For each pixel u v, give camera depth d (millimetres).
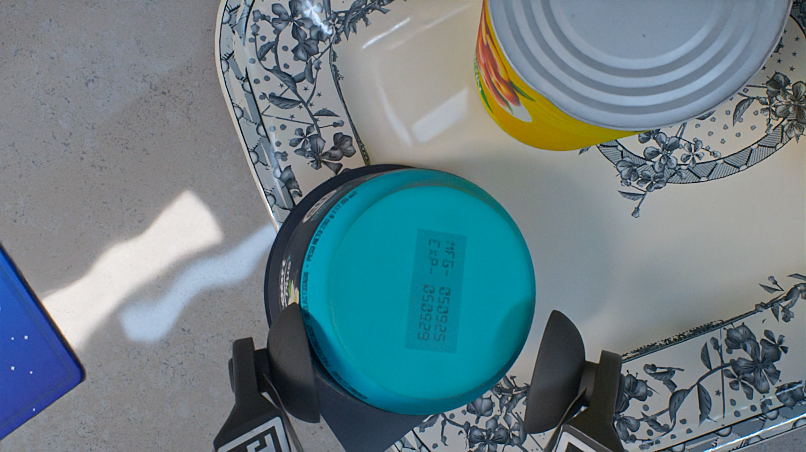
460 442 230
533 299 189
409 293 171
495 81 178
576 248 241
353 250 168
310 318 173
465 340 173
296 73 230
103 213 273
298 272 180
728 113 229
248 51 223
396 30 241
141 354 277
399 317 169
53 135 273
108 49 266
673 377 224
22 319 280
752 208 231
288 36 228
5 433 287
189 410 276
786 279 227
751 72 135
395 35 242
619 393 161
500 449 230
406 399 172
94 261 276
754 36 134
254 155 224
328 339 170
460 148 243
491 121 241
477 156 242
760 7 133
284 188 225
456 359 172
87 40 267
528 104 160
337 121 234
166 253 271
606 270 240
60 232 276
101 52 266
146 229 271
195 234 268
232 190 264
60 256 278
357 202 177
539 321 245
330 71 235
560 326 165
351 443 220
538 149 239
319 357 175
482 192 190
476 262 177
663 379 224
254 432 146
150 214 270
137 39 264
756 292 228
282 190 225
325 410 219
